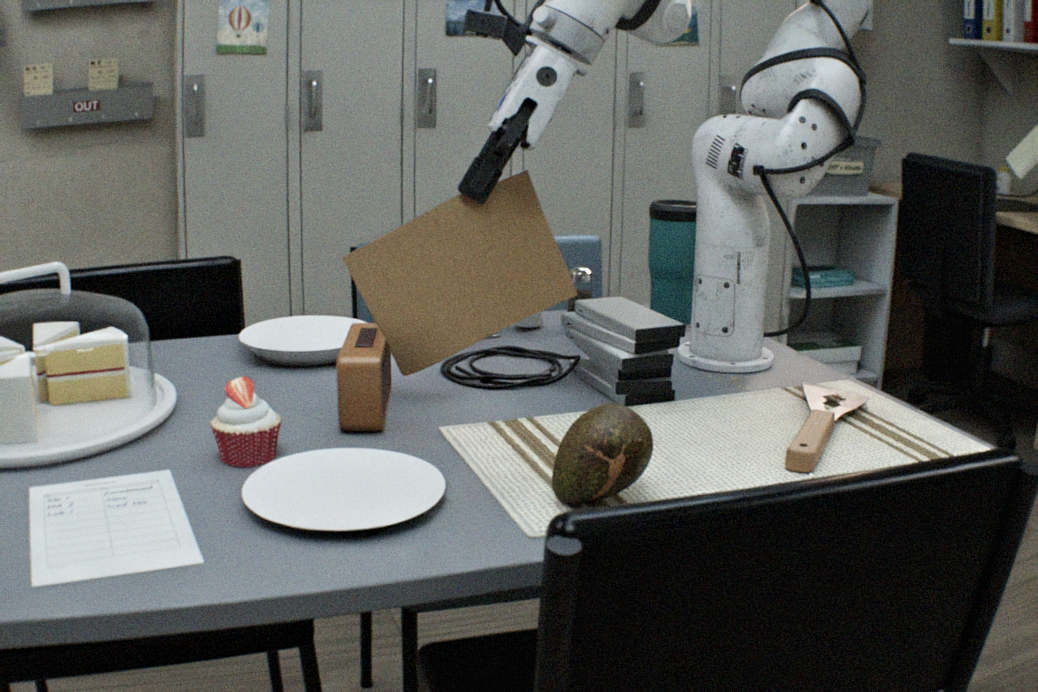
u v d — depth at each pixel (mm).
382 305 1060
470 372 1229
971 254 2899
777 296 3194
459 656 1112
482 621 2079
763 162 1158
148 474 907
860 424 1080
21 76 2559
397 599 746
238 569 745
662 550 661
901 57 3594
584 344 1187
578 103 2791
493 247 1076
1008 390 3657
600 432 850
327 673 1864
